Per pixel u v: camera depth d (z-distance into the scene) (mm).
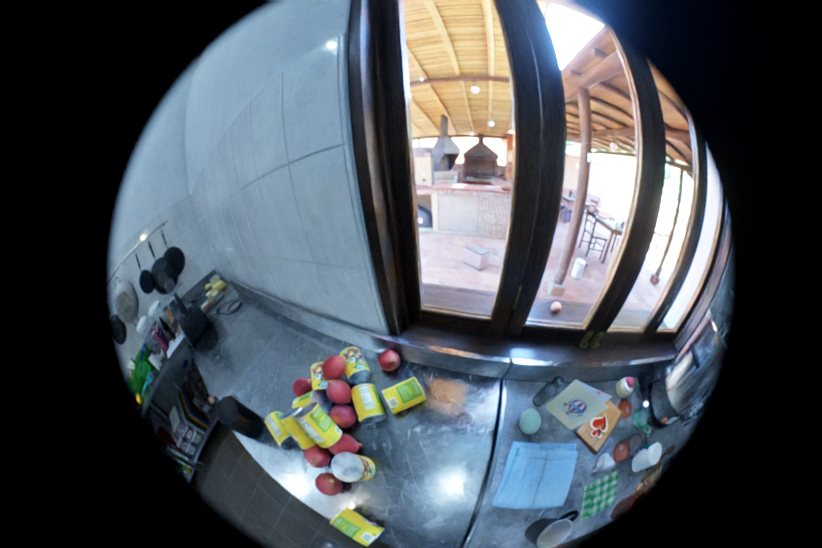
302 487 216
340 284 551
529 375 476
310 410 322
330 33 137
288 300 760
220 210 612
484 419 417
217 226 718
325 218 430
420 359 578
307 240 498
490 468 295
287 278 654
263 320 771
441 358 539
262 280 772
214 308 838
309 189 395
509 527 120
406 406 434
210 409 620
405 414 451
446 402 476
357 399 429
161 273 518
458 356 509
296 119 291
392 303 546
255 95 245
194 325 573
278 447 304
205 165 472
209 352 536
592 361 430
